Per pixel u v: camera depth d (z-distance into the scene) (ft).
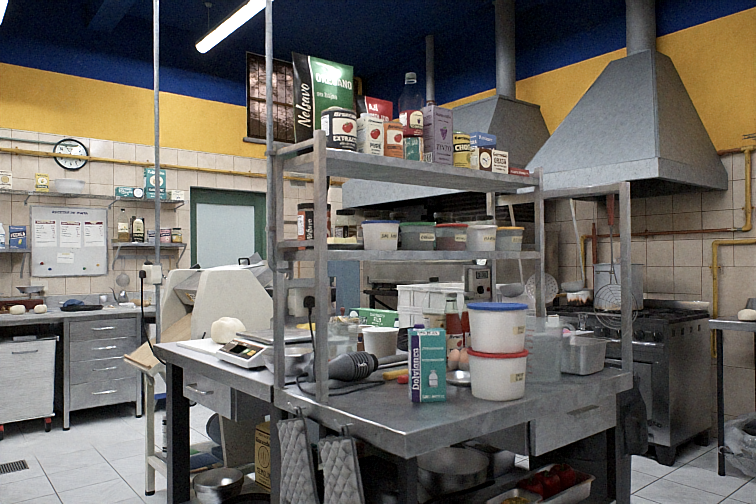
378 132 5.233
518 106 15.770
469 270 7.078
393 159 5.271
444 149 5.774
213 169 18.655
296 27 18.235
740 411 12.436
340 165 5.168
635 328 11.567
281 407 5.241
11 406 13.234
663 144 10.880
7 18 15.211
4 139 15.117
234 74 19.388
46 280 15.695
